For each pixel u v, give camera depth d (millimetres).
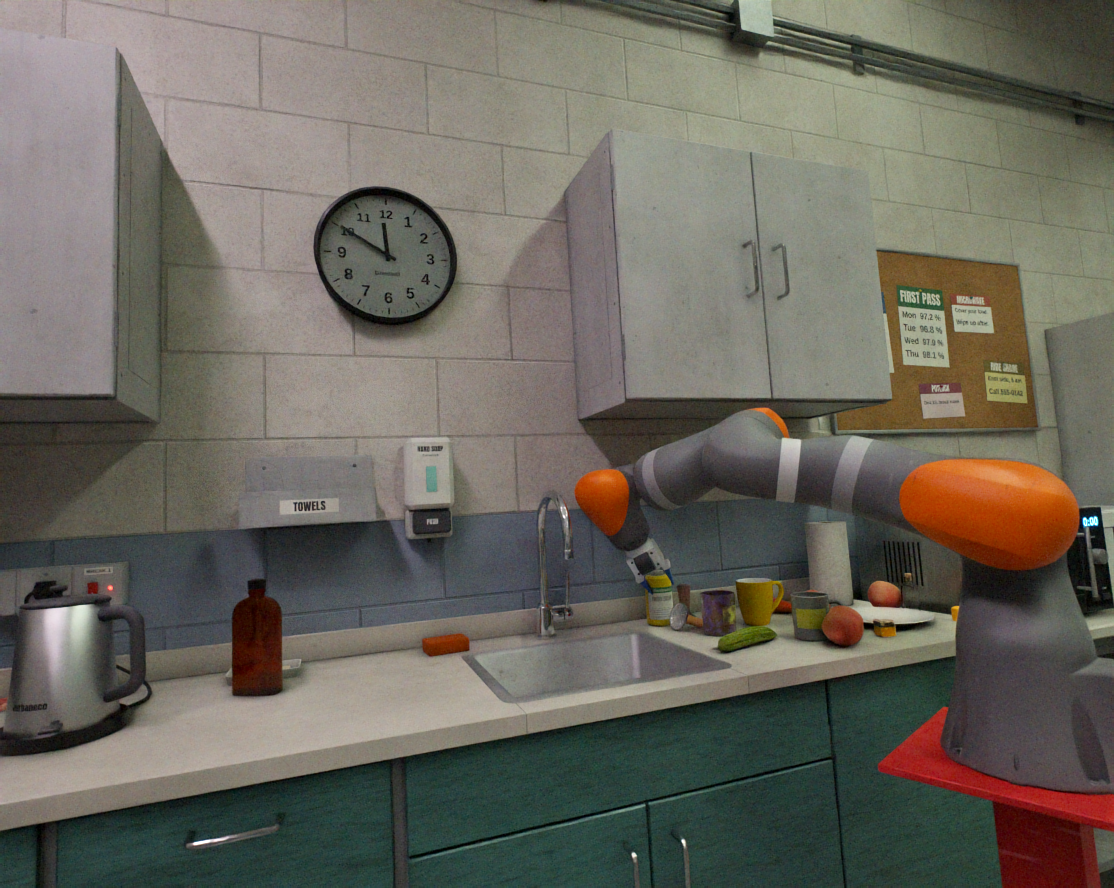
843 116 2191
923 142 2312
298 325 1513
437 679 1217
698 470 1278
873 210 2190
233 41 1534
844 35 2195
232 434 1439
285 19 1582
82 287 1095
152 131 1371
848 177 1730
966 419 2211
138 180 1258
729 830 1102
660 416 1766
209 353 1441
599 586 1698
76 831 800
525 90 1787
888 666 1240
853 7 2266
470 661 1338
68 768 865
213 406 1432
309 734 948
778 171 1649
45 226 1087
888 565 1801
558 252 1766
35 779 833
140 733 995
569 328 1752
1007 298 2352
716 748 1114
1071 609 907
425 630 1516
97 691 999
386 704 1076
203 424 1422
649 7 1926
